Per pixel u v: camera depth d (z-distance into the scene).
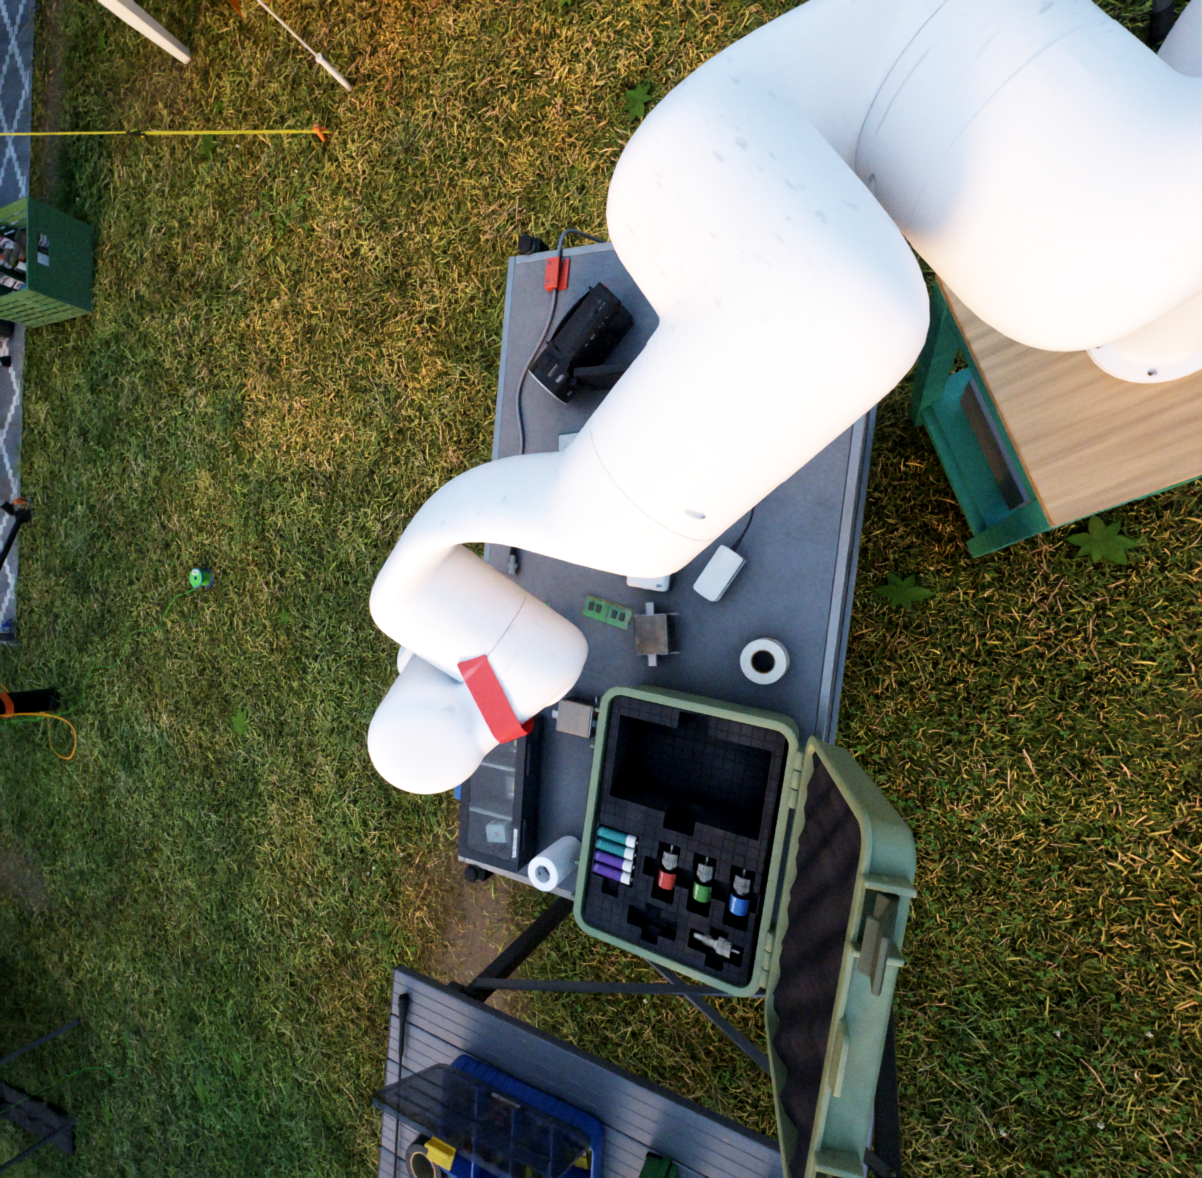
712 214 0.197
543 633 0.362
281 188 1.862
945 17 0.209
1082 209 0.193
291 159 1.841
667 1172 0.606
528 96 1.479
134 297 2.164
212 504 2.034
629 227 0.226
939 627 1.140
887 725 1.181
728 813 0.671
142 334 2.159
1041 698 1.075
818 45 0.211
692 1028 1.357
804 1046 0.447
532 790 0.797
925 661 1.149
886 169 0.241
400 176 1.664
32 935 2.618
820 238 0.183
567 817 0.799
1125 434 0.581
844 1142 0.377
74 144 2.327
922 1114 1.167
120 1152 2.348
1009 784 1.098
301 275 1.820
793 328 0.189
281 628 1.904
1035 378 0.610
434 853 1.667
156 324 2.140
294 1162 1.925
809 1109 0.416
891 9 0.213
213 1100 2.097
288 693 1.900
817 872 0.491
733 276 0.195
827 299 0.184
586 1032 1.475
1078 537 1.044
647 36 1.356
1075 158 0.192
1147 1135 1.022
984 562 1.106
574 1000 1.491
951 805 1.127
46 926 2.566
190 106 2.032
